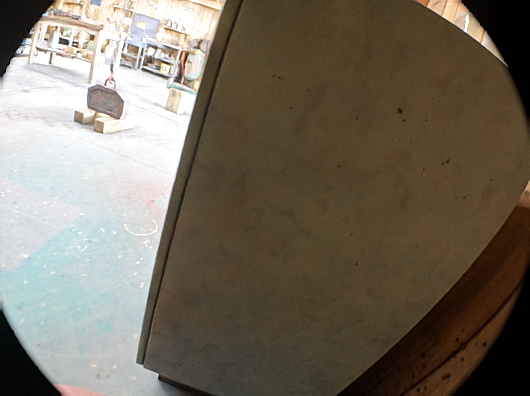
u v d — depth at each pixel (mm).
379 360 627
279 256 364
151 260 969
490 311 389
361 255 346
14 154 1186
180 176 336
